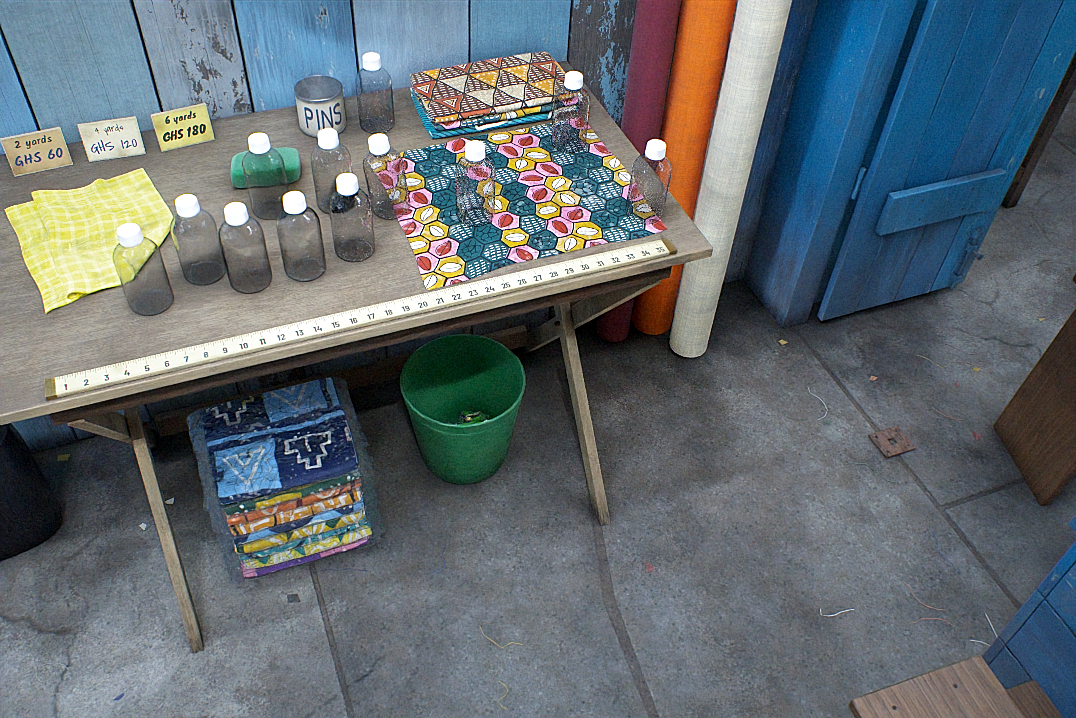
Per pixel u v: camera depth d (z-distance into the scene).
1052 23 1.986
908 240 2.330
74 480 2.051
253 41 1.632
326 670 1.781
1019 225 2.788
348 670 1.782
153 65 1.599
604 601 1.903
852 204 2.255
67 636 1.808
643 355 2.372
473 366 2.112
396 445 2.149
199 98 1.668
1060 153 3.053
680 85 1.924
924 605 1.923
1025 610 1.610
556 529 2.012
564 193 1.588
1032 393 2.118
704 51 1.856
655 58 1.835
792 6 2.000
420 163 1.630
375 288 1.413
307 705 1.734
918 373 2.363
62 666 1.767
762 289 2.495
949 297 2.560
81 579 1.890
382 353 2.271
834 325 2.469
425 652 1.813
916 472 2.151
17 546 1.904
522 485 2.086
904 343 2.434
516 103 1.692
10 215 1.493
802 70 2.115
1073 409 1.995
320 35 1.668
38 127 1.616
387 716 1.726
